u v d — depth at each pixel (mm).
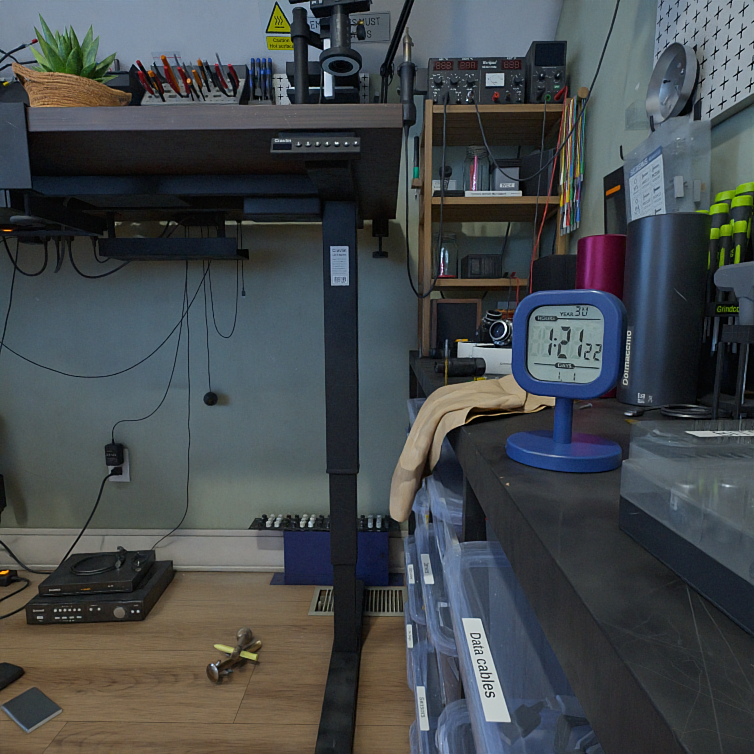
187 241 1335
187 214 1366
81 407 1605
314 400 1587
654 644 143
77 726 1022
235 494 1636
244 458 1618
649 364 518
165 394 1539
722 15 651
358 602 1417
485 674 244
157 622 1373
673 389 513
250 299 1546
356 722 1031
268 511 1642
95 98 979
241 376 1580
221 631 1333
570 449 317
